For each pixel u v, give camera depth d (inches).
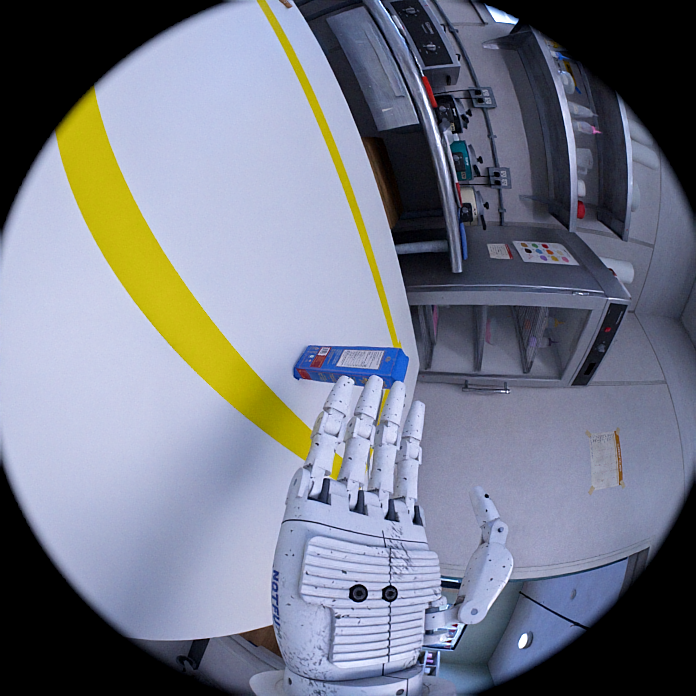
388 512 4.05
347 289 13.64
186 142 3.96
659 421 15.17
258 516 7.35
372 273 17.05
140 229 3.70
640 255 22.47
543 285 23.96
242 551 6.24
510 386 39.32
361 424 5.26
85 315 2.74
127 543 2.58
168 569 3.33
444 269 33.12
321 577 2.09
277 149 7.41
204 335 5.92
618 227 19.97
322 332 11.48
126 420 3.68
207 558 4.80
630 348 28.67
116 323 3.53
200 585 4.05
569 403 31.14
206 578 4.40
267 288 8.12
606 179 17.59
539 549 17.73
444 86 21.79
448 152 20.62
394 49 9.42
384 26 6.67
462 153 24.85
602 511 15.13
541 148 23.20
